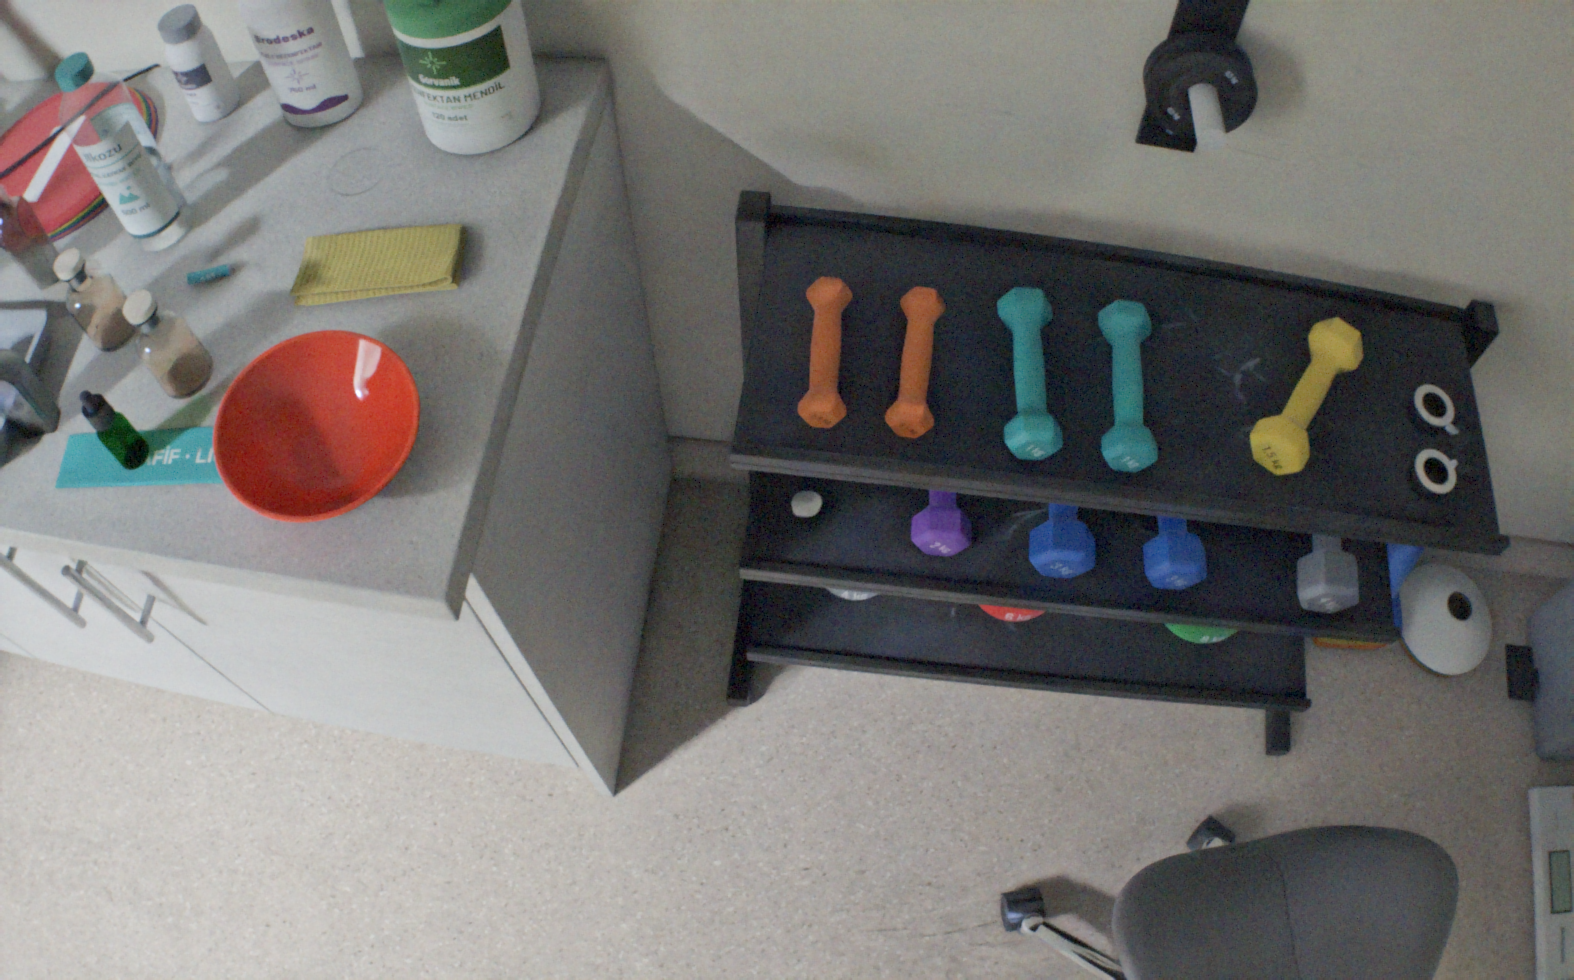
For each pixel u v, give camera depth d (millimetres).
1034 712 1556
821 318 1011
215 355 867
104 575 984
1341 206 1045
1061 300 1057
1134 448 939
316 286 880
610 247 1145
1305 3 836
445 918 1424
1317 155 991
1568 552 1594
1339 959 916
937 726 1549
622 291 1229
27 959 1356
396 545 791
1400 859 939
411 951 1402
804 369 1021
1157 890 1008
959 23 933
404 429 793
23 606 1160
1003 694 1568
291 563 784
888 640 1436
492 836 1477
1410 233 1056
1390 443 990
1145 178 1068
